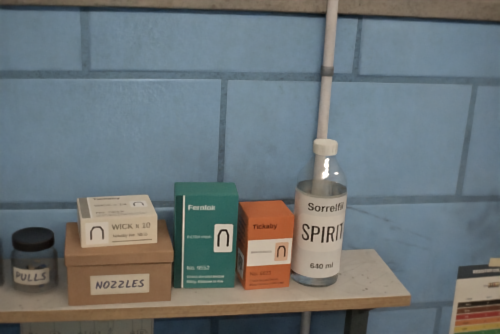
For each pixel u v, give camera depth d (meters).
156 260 0.932
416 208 1.166
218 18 1.011
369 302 1.000
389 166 1.132
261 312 0.974
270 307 0.974
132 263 0.926
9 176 1.027
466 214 1.187
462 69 1.102
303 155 1.099
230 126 1.064
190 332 1.162
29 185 1.037
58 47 0.983
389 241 1.176
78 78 1.003
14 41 0.970
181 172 1.073
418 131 1.122
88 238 0.924
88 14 0.978
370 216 1.155
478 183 1.172
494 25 1.089
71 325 1.117
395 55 1.075
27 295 0.949
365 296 1.000
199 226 0.968
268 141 1.082
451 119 1.126
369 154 1.119
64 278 1.002
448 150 1.142
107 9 0.979
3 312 0.906
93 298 0.933
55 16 0.970
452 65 1.097
